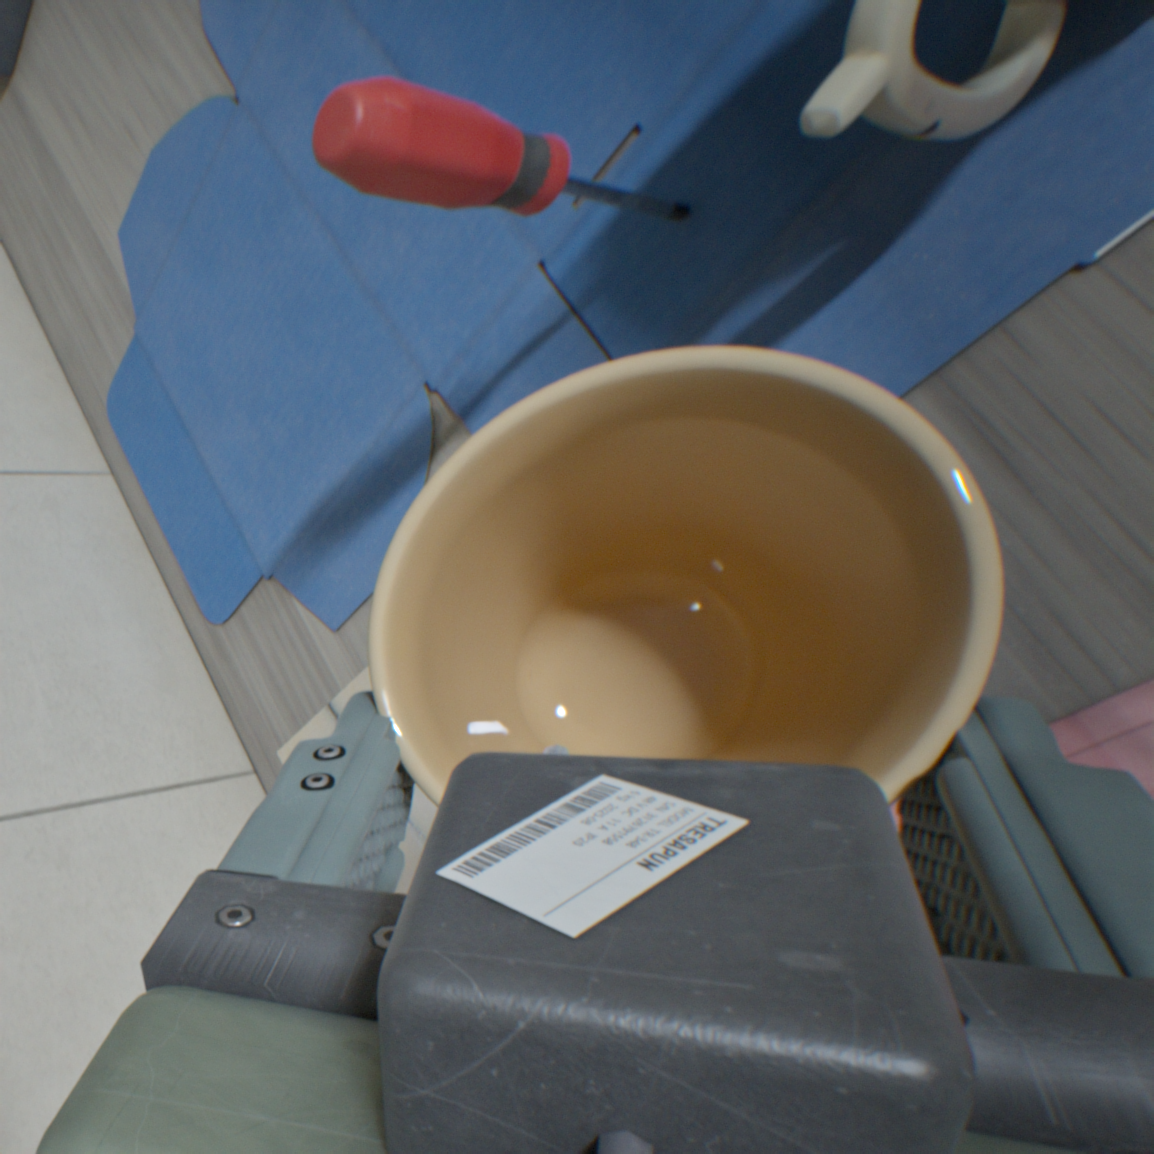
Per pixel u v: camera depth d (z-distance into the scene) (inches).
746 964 2.26
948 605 5.20
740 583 7.97
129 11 27.15
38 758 25.35
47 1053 21.53
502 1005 2.37
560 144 13.15
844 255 13.82
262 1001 3.75
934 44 12.64
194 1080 3.40
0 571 28.08
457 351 19.59
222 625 27.92
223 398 26.11
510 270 18.30
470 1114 2.56
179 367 27.57
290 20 21.99
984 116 11.06
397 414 21.16
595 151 16.59
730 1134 2.21
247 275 24.54
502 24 17.67
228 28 23.74
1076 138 11.67
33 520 29.63
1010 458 12.72
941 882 5.05
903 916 2.30
